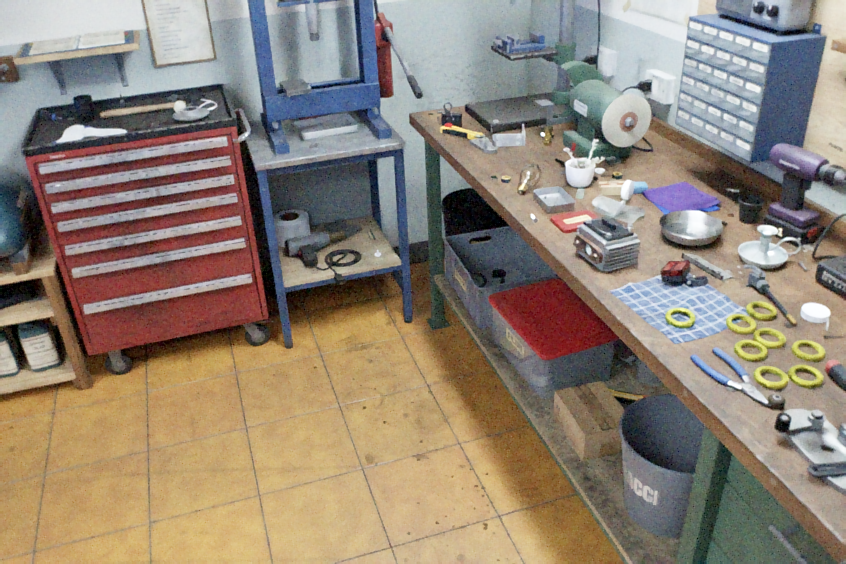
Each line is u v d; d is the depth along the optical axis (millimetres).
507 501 2286
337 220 3291
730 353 1401
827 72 1708
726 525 1421
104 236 2572
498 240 2963
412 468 2423
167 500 2339
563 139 2336
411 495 2323
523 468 2403
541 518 2224
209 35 2795
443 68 3160
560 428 2193
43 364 2807
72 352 2748
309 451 2508
